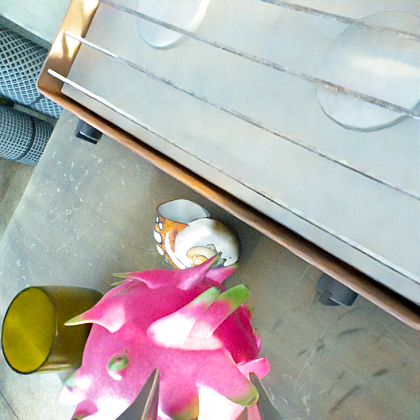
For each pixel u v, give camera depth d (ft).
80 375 0.790
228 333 0.790
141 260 1.616
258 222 1.165
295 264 1.305
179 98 1.443
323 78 1.150
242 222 1.422
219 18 1.410
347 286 0.989
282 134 1.141
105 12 1.704
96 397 0.770
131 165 1.722
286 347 1.279
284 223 1.177
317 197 1.141
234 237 1.292
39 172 2.009
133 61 1.583
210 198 1.216
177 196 1.578
